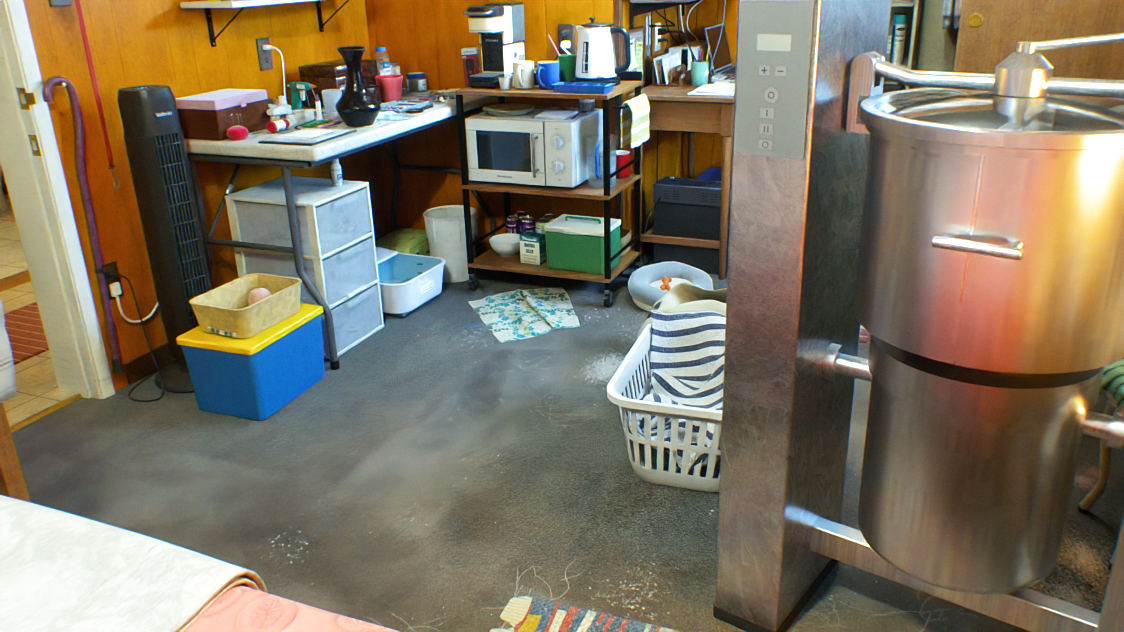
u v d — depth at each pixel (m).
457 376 2.904
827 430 1.740
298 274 2.895
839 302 1.647
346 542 2.089
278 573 1.990
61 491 2.330
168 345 3.040
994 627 1.768
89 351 2.767
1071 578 1.897
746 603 1.757
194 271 2.905
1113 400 1.883
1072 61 3.705
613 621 1.810
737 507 1.697
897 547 1.518
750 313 1.549
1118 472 2.269
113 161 2.728
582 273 3.445
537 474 2.340
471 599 1.890
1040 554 1.455
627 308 3.418
